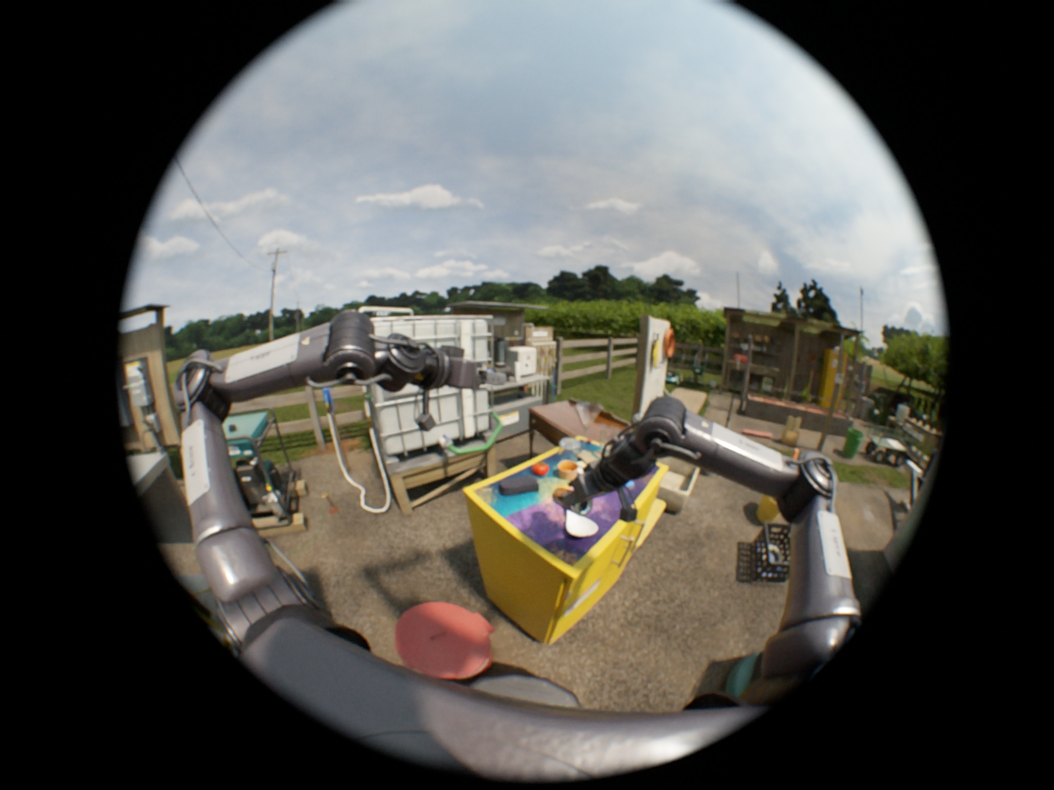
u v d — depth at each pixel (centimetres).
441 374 34.5
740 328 526.3
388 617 59.9
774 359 447.8
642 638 55.2
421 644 35.0
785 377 420.6
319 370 19.6
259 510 69.9
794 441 201.2
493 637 64.3
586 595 57.8
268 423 109.6
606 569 62.9
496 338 325.6
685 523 143.9
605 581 72.3
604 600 89.4
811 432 218.6
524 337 380.8
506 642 61.7
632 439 32.3
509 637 65.3
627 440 33.6
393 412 148.6
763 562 61.8
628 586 97.1
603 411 200.6
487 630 52.1
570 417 201.2
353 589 68.6
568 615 53.1
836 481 9.0
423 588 90.4
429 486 201.4
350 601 58.7
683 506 153.7
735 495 157.5
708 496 169.7
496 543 62.5
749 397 350.3
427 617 49.3
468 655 35.4
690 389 574.7
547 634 52.9
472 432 194.2
